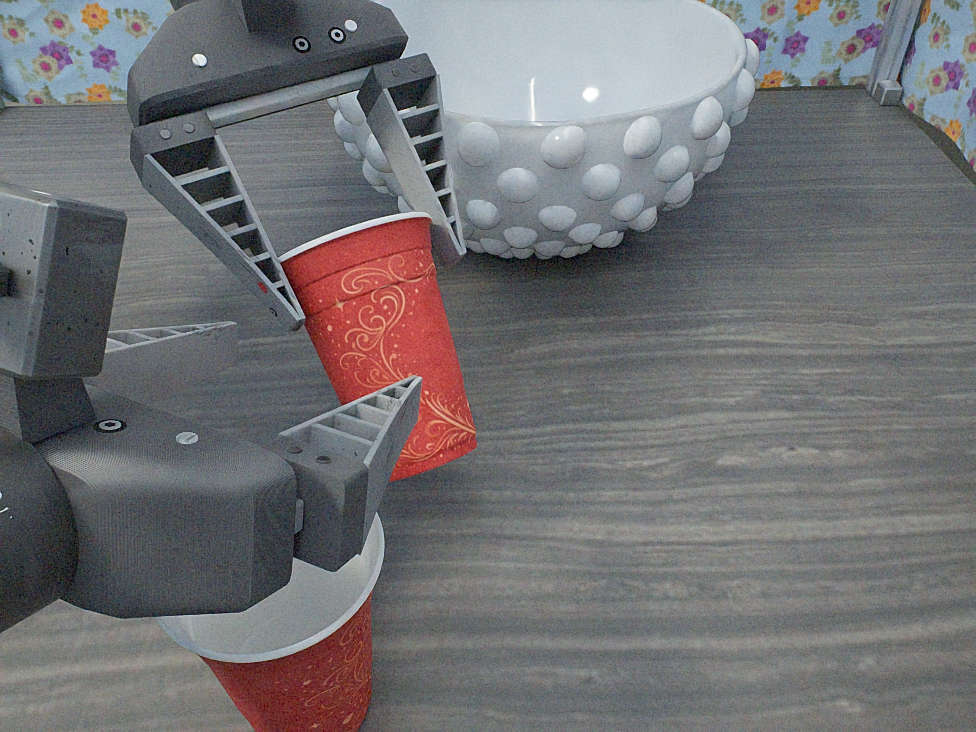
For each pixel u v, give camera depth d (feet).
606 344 1.755
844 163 2.348
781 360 1.711
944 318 1.811
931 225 2.097
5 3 2.498
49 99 2.697
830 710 1.152
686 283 1.918
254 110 1.211
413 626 1.256
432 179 1.334
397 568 1.335
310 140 2.489
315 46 1.203
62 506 0.662
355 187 2.271
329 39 1.215
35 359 0.617
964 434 1.547
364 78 1.290
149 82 1.095
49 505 0.653
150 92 1.094
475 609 1.277
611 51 2.239
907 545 1.360
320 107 2.665
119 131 2.547
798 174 2.303
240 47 1.154
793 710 1.152
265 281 1.132
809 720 1.141
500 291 1.901
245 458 0.708
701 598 1.288
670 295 1.884
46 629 1.258
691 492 1.448
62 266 0.618
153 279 1.951
